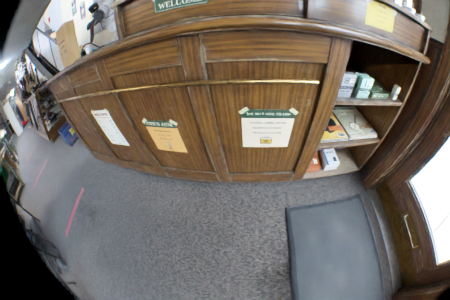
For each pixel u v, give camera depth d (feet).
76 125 1.826
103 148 2.266
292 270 1.453
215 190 2.782
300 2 0.966
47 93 2.346
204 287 1.133
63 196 1.317
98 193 2.045
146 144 2.054
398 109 1.698
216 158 2.143
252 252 1.782
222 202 2.574
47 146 2.296
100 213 1.657
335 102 1.552
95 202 1.812
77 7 3.275
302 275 1.347
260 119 1.736
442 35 0.733
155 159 2.263
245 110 1.651
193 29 0.977
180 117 1.703
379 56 2.028
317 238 1.898
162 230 1.897
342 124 2.413
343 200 2.452
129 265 1.018
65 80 1.096
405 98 1.538
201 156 2.194
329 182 2.867
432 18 0.799
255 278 1.369
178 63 1.247
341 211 2.262
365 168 2.795
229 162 2.286
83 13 3.843
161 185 2.717
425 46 0.949
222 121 1.750
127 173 2.781
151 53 1.154
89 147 2.298
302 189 2.794
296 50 1.210
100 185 2.247
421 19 0.781
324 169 2.727
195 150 2.101
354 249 1.544
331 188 2.740
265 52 1.224
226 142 1.983
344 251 1.569
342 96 1.644
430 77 1.159
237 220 2.283
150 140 1.986
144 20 0.961
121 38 0.960
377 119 2.228
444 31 0.669
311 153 2.119
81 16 3.898
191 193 2.671
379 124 2.169
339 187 2.732
